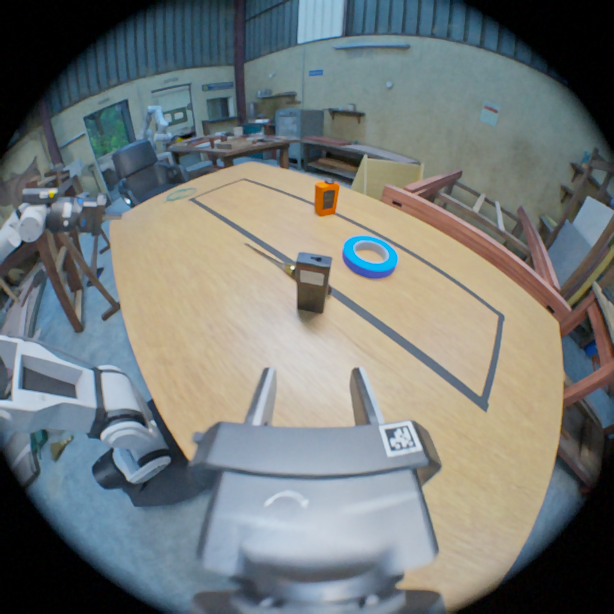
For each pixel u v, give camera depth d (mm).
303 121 2463
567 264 675
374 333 341
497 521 114
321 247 483
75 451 516
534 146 932
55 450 428
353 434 75
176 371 281
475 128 1362
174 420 233
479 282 443
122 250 486
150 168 1419
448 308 382
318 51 1713
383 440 71
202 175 2350
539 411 219
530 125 809
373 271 408
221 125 3600
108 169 3557
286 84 2518
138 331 318
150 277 409
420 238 545
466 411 249
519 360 298
